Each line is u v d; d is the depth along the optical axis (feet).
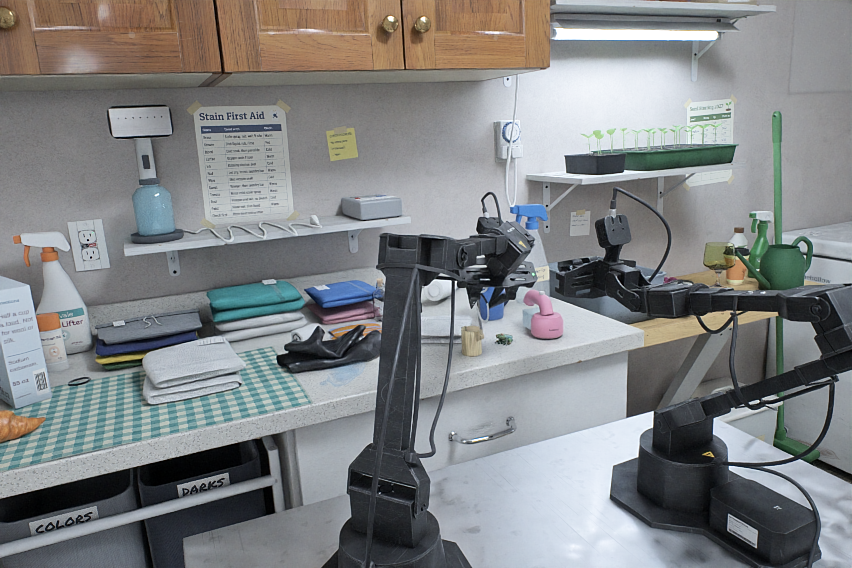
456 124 5.857
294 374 3.964
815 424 7.713
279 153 5.249
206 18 3.891
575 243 6.683
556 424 4.375
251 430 3.391
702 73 6.948
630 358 7.327
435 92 5.712
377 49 4.363
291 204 5.371
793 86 7.564
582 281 3.435
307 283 5.480
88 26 3.670
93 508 3.424
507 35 4.749
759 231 7.008
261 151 5.186
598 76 6.398
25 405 3.673
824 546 2.747
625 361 4.527
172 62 3.862
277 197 5.311
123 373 4.143
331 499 3.302
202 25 3.890
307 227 4.911
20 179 4.541
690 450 3.064
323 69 4.240
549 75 6.163
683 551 2.764
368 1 4.278
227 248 5.226
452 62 4.609
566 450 3.666
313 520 3.131
